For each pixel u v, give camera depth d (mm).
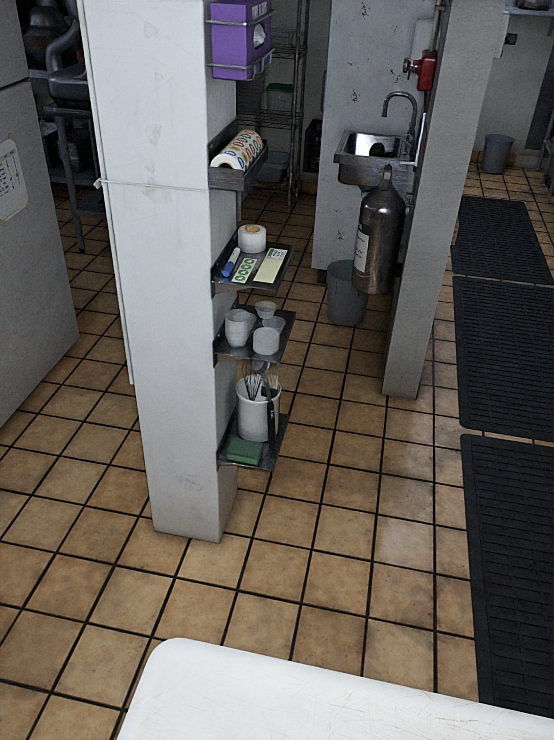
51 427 2381
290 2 3880
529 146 5239
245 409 1718
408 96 2570
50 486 2135
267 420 1710
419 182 2090
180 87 1147
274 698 726
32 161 2243
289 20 3941
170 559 1913
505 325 3138
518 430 2473
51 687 1581
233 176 1230
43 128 4216
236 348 1511
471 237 4036
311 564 1920
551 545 2010
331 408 2549
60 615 1744
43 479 2164
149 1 1071
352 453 2335
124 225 1346
